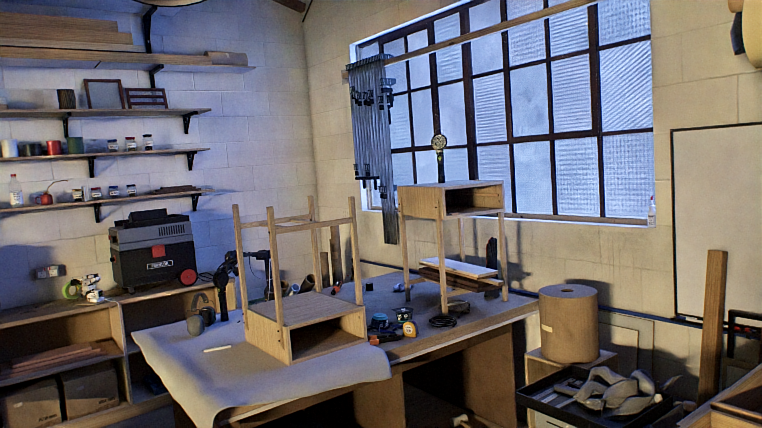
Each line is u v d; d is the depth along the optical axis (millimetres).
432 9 3772
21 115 3808
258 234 5022
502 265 3114
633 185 2850
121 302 3896
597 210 3035
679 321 2566
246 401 2054
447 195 3444
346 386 2493
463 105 3772
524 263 3373
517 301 3112
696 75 2452
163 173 4510
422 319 2907
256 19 4947
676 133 2540
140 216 4048
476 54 3623
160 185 4498
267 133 5044
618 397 2117
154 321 4495
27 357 3808
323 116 5114
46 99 4006
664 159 2609
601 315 2961
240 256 2674
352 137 4759
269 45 5029
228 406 1993
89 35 3902
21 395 3634
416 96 4160
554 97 3176
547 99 3216
